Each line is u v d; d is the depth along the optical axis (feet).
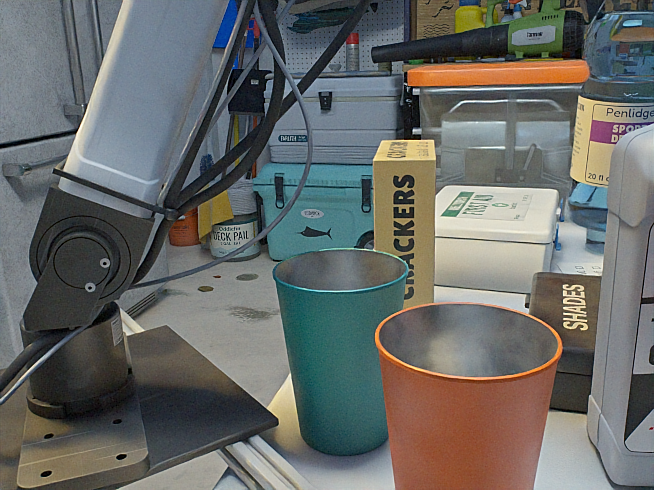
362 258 1.491
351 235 9.998
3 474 1.224
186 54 1.230
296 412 1.563
